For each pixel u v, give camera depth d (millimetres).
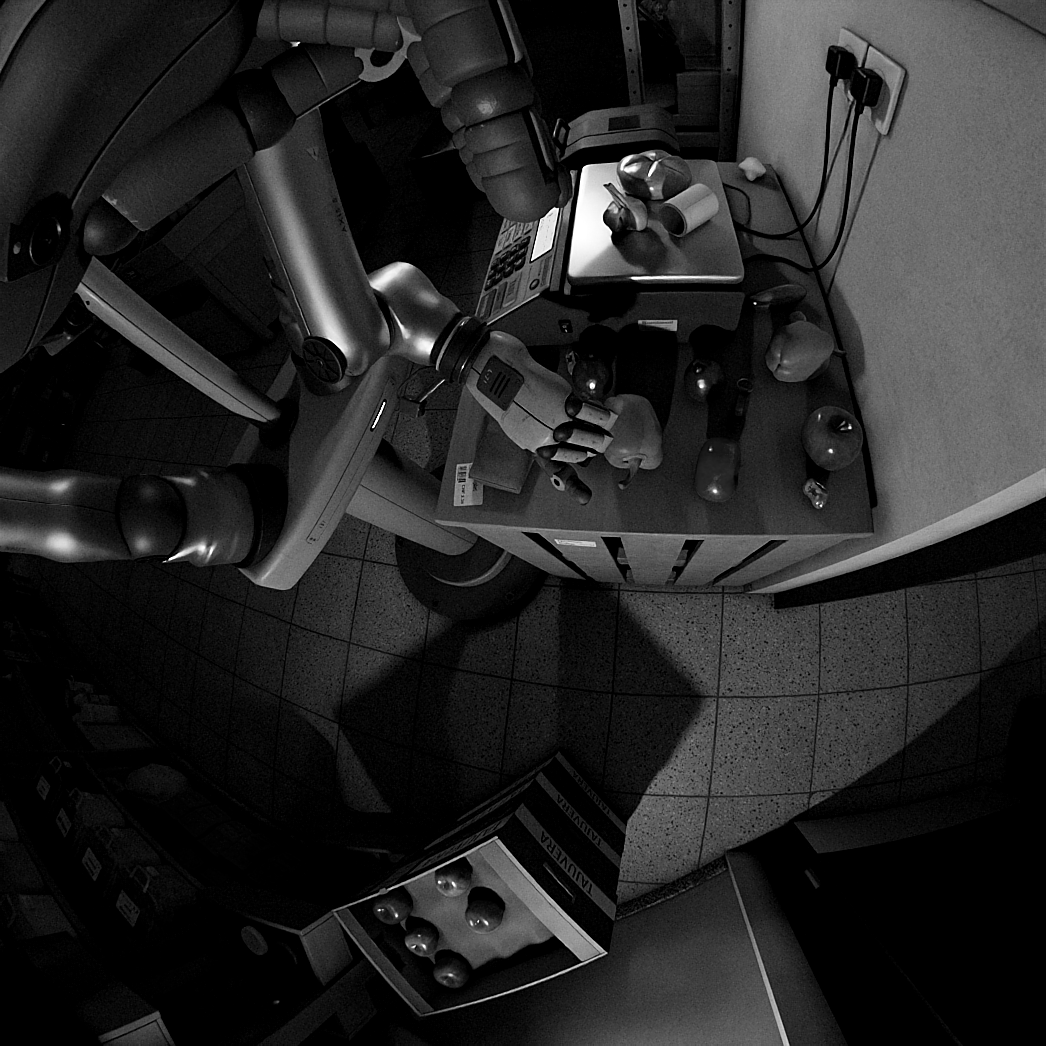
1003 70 133
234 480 472
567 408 344
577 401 345
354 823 947
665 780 912
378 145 2954
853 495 431
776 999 248
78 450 2263
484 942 455
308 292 262
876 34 264
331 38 65
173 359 389
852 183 427
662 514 469
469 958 430
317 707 1142
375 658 1194
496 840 489
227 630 1318
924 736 782
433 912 487
